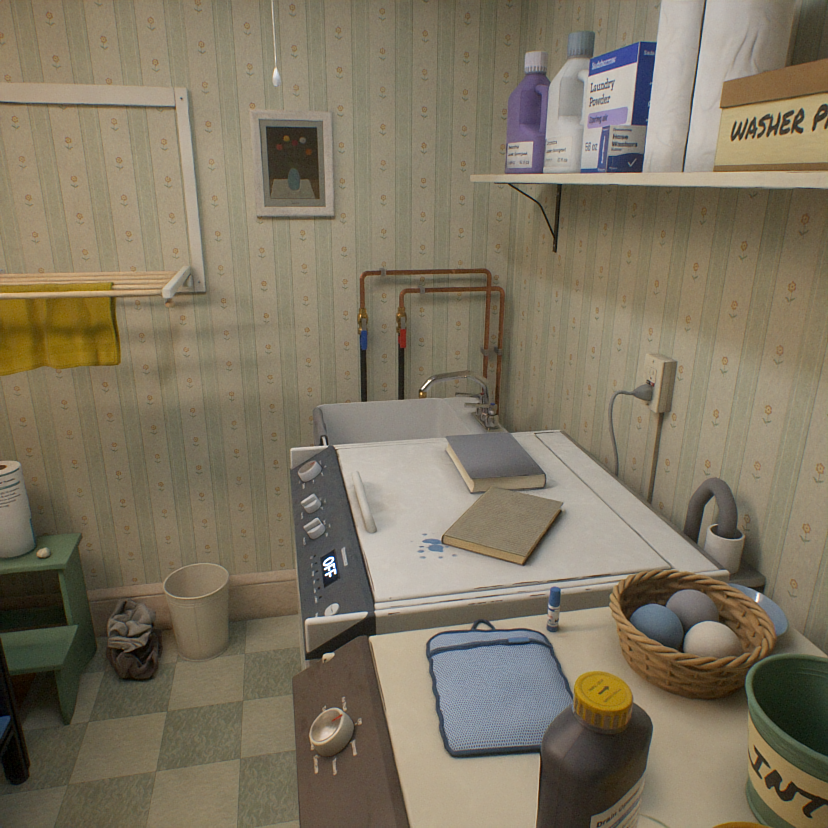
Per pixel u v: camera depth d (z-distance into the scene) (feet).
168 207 6.643
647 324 4.912
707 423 4.290
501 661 2.888
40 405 7.015
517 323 7.547
